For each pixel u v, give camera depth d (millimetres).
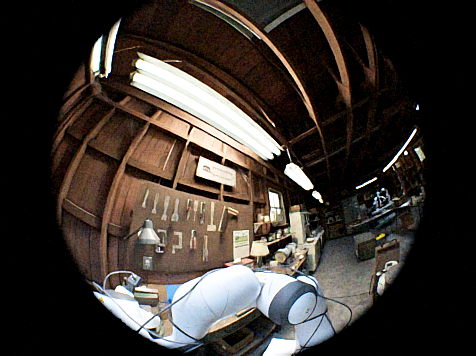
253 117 2342
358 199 2964
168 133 1112
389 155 1121
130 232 442
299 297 69
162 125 1030
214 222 1041
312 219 3881
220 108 500
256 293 106
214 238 953
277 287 110
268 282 136
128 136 731
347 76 432
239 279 125
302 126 2905
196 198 1017
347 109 835
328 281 785
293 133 3184
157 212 687
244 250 1116
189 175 1187
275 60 1027
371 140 1943
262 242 1069
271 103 1990
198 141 1369
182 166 1162
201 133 1580
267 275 166
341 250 1712
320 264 1559
